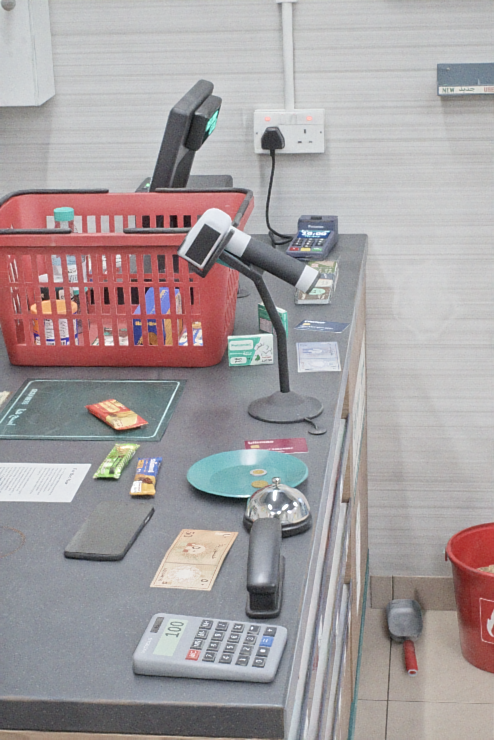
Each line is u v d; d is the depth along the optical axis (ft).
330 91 10.530
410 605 11.517
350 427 8.836
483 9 10.237
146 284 7.928
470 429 11.209
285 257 7.185
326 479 6.683
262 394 7.684
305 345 8.386
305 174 10.737
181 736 4.988
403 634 11.320
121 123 10.770
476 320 10.938
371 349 11.098
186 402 7.611
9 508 6.456
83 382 7.928
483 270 10.814
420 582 11.629
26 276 8.755
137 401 7.629
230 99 10.627
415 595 11.669
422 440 11.280
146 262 9.350
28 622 5.497
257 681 5.040
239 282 9.657
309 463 6.812
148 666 5.098
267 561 5.525
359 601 10.196
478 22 10.268
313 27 10.403
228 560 5.918
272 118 10.504
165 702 4.957
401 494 11.438
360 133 10.600
